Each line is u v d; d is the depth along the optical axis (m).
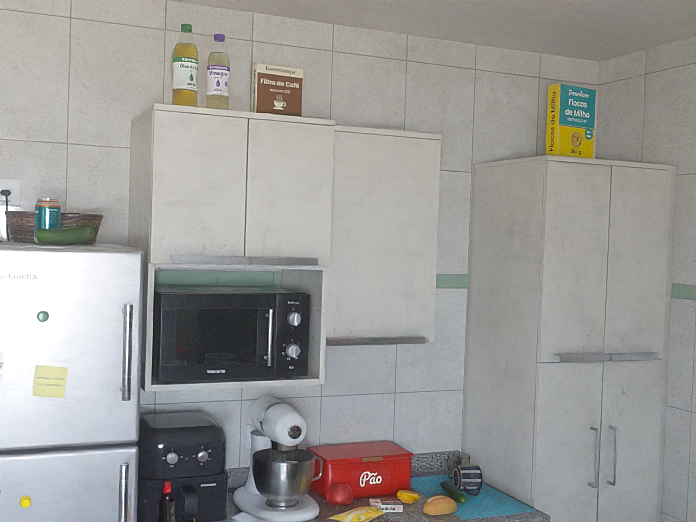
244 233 2.508
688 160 3.044
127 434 2.115
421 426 3.233
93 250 2.069
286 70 2.645
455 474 3.003
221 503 2.522
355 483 2.860
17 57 2.620
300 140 2.553
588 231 2.921
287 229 2.547
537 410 2.866
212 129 2.445
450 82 3.229
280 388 3.001
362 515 2.571
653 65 3.214
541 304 2.858
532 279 2.905
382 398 3.164
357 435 3.128
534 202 2.904
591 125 3.008
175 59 2.488
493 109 3.309
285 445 2.611
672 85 3.123
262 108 2.610
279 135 2.526
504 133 3.333
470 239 3.284
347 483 2.848
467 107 3.263
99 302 2.076
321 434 3.071
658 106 3.186
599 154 3.489
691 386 3.008
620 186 2.969
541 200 2.867
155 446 2.445
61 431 2.052
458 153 3.254
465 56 3.251
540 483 2.879
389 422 3.179
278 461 2.772
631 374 3.019
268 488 2.595
